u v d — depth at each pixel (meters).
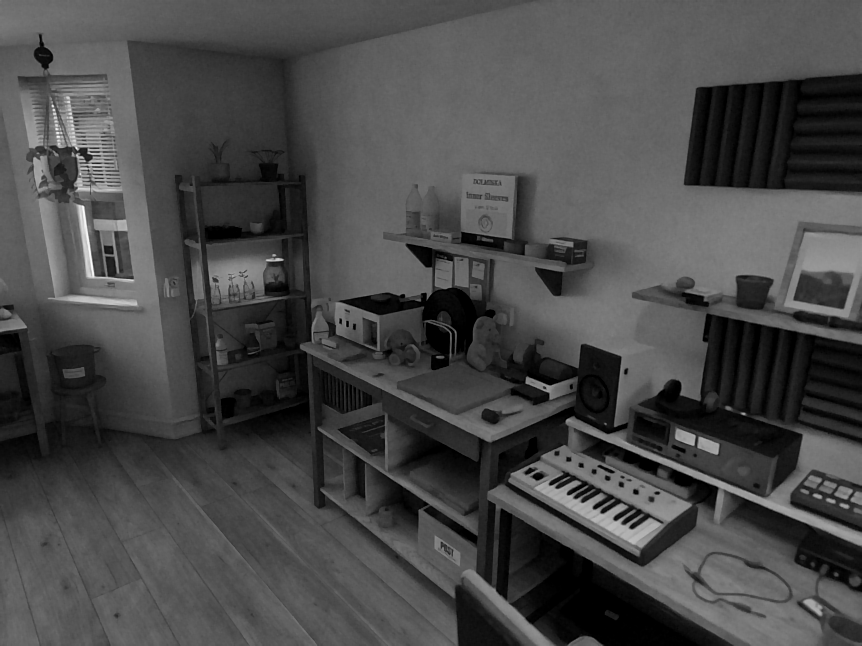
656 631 2.141
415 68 2.797
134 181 3.342
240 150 3.649
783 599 1.436
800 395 1.758
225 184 3.304
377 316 2.634
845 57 1.549
